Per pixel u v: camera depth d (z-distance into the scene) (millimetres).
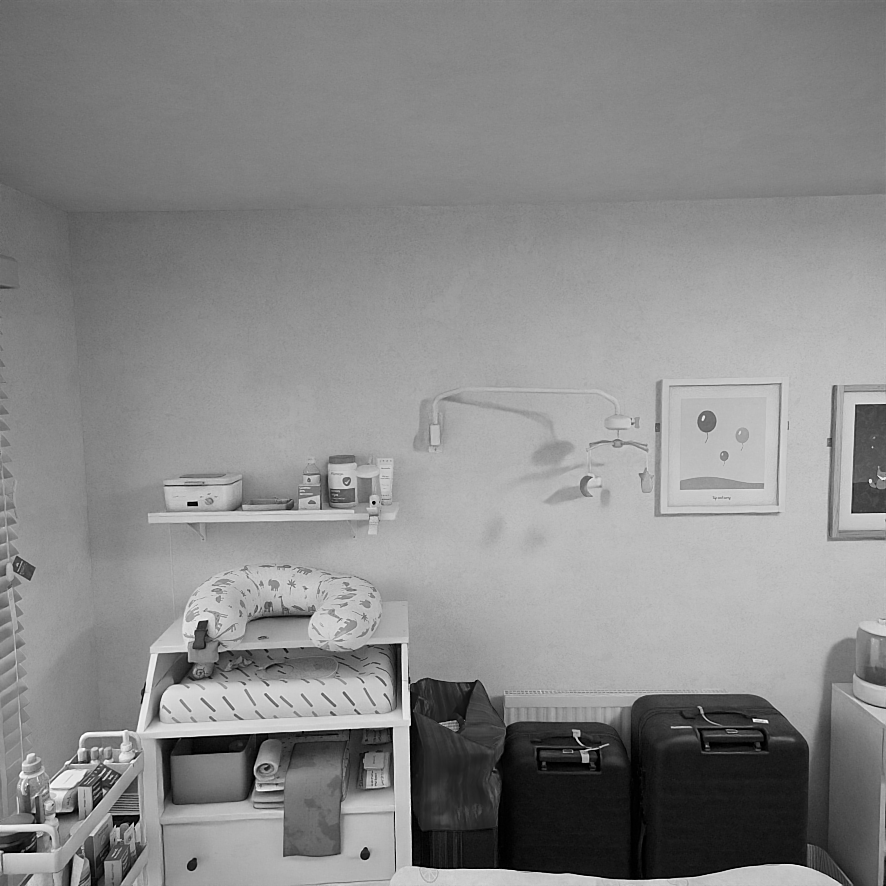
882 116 1567
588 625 2385
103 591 2397
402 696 1893
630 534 2353
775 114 1537
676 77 1337
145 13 1079
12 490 1877
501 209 2259
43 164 1794
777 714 2128
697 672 2394
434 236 2270
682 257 2265
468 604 2384
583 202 2252
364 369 2313
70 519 2264
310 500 2185
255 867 1895
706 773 2011
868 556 2349
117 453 2351
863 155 1839
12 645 1878
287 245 2279
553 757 2095
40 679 2092
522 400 2316
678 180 2026
